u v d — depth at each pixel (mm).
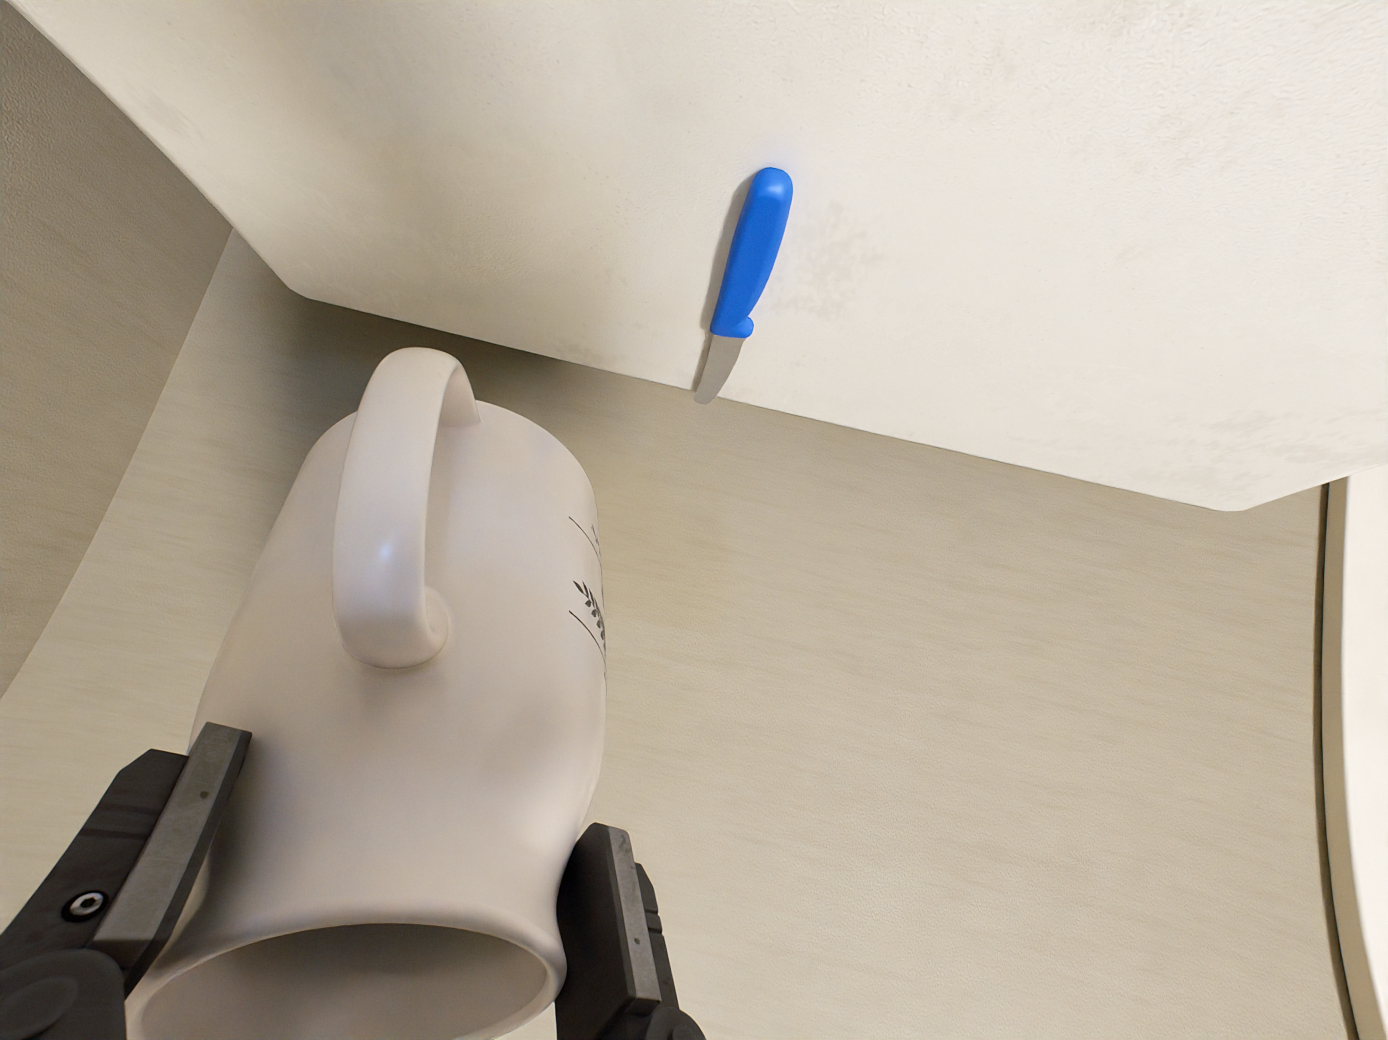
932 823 512
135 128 504
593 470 560
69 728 507
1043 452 464
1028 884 506
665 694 525
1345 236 266
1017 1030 487
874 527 558
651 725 520
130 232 511
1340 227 263
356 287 466
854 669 534
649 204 324
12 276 454
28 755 503
